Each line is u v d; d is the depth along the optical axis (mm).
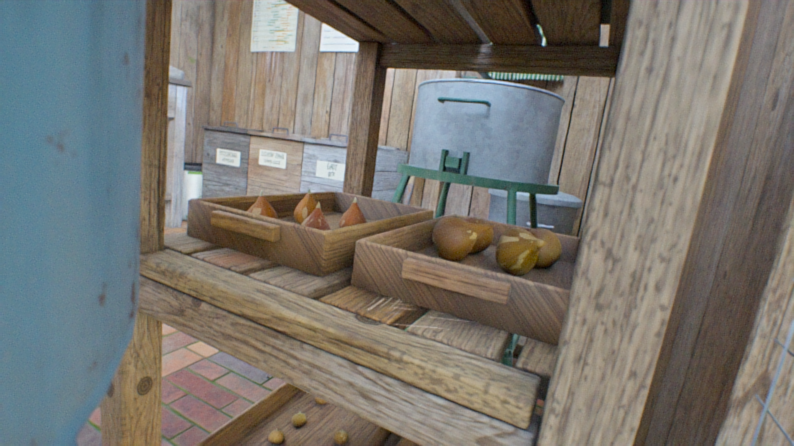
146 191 389
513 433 233
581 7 450
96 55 88
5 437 66
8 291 65
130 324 134
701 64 169
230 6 2969
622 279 192
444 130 943
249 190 2371
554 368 211
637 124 182
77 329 89
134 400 420
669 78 175
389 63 715
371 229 462
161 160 397
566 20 495
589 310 200
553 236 501
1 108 60
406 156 2406
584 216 2048
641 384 192
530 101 897
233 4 2953
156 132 387
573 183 2056
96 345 100
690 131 174
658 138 179
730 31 163
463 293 318
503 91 884
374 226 468
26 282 69
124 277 123
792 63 459
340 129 2649
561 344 208
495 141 904
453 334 301
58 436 84
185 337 1196
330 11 583
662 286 184
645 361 191
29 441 73
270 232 396
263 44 2853
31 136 68
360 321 305
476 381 242
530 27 540
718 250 586
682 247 179
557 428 213
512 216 888
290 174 2219
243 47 2953
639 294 189
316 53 2671
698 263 670
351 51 2539
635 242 188
